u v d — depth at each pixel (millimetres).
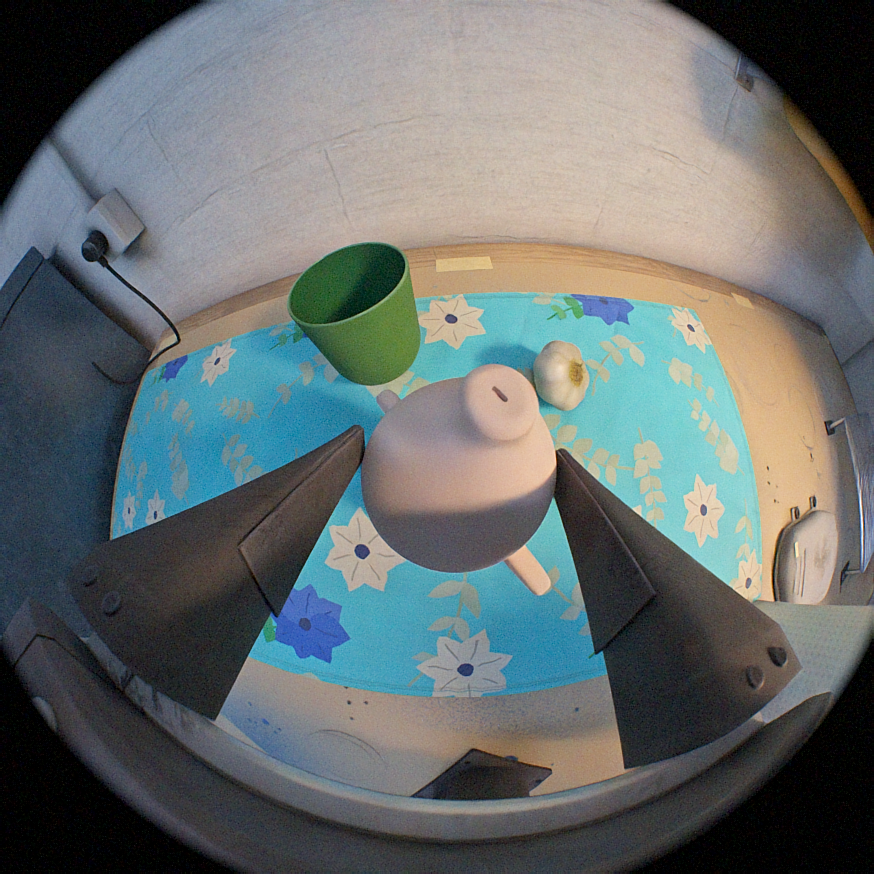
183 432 239
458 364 224
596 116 114
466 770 100
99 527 208
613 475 178
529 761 101
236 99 79
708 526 149
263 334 269
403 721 129
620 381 203
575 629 144
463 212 249
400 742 121
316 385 233
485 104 127
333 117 131
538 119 134
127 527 206
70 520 150
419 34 58
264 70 61
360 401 222
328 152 167
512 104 124
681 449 175
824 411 138
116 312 257
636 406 194
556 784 82
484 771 95
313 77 86
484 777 88
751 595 111
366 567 176
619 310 229
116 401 272
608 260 259
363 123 143
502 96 117
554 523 173
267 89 82
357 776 102
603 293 239
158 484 221
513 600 158
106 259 131
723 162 87
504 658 143
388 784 98
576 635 142
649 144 120
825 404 140
